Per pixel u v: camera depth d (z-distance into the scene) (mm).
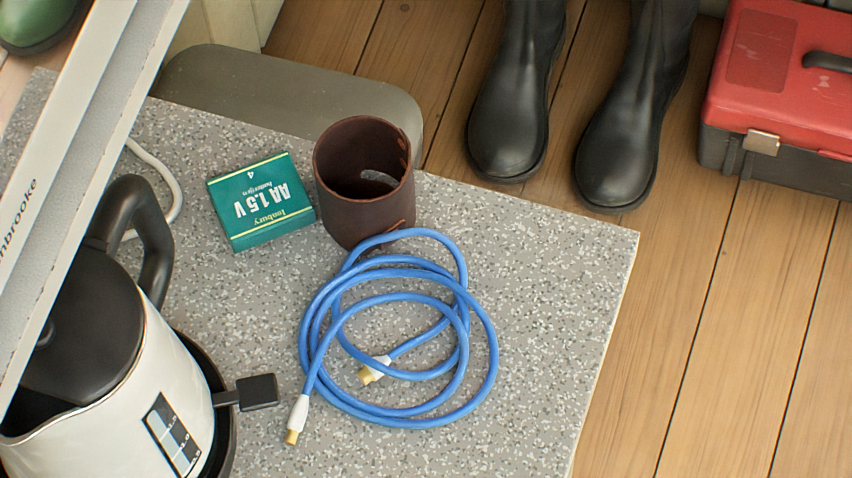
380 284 1377
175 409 1206
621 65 2505
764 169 2384
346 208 1319
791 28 2311
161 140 1437
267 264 1387
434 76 2507
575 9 2547
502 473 1309
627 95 2381
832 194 2393
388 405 1334
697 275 2365
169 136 1438
